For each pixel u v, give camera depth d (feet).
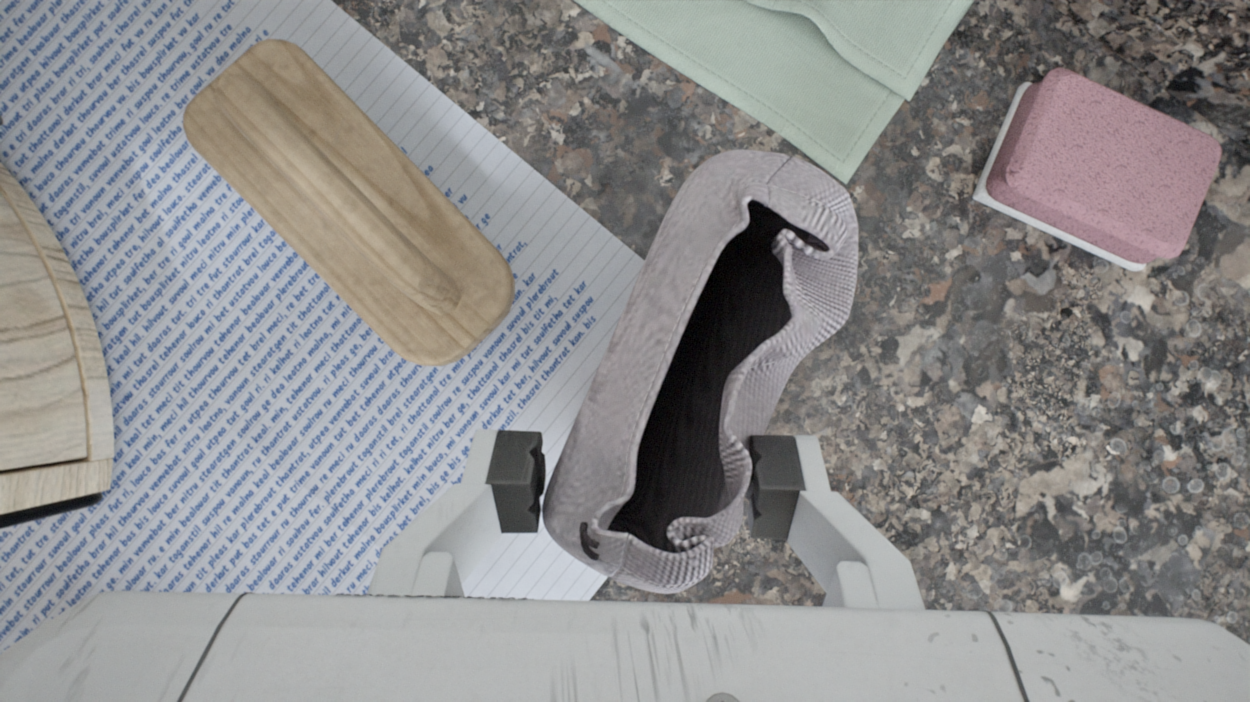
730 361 0.671
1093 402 1.113
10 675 0.336
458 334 0.919
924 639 0.352
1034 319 1.111
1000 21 1.124
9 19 1.033
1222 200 1.136
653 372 0.490
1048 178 1.017
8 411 0.831
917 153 1.109
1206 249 1.132
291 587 1.030
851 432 1.088
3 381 0.830
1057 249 1.117
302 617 0.364
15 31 1.032
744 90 1.091
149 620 0.363
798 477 0.469
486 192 1.065
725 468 0.488
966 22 1.121
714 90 1.089
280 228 0.911
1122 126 1.026
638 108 1.085
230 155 0.909
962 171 1.112
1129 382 1.117
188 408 1.029
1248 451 1.125
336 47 1.059
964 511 1.095
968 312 1.105
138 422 1.024
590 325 1.068
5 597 1.006
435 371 1.052
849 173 1.097
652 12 1.087
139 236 1.033
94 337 0.995
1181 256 1.129
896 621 0.361
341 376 1.044
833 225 0.467
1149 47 1.084
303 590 1.030
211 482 1.028
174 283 1.034
